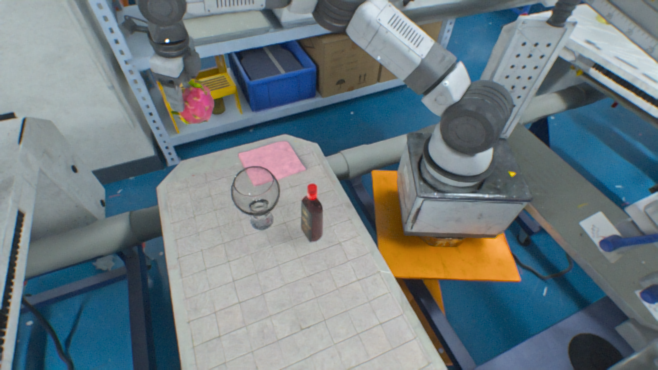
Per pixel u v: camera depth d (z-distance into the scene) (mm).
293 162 942
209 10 571
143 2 511
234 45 1709
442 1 871
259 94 2022
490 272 886
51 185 921
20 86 1440
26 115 1534
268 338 655
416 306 1557
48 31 1340
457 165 712
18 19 1276
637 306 721
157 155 1972
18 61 1372
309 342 653
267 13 1885
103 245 931
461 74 666
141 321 918
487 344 1474
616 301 777
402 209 890
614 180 2115
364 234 812
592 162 2211
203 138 2236
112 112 1683
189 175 912
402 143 1200
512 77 729
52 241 909
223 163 944
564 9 594
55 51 1398
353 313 691
